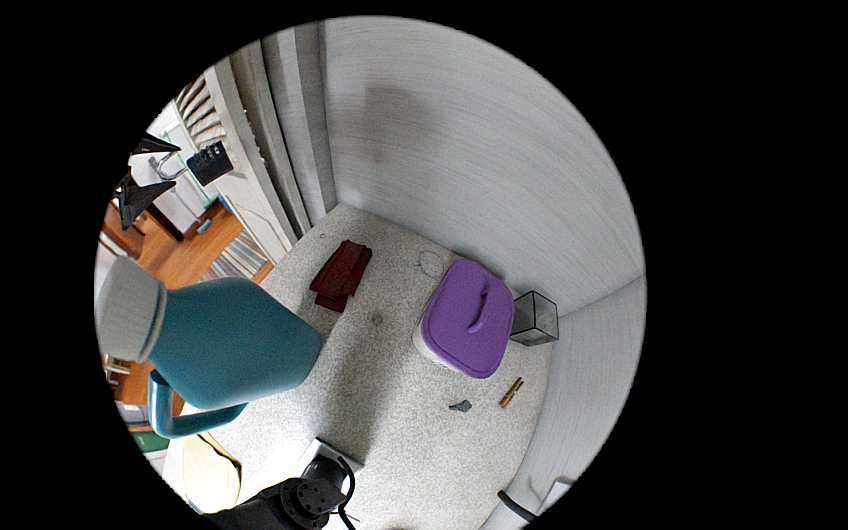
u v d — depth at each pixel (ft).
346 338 0.850
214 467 0.445
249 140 0.580
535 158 0.379
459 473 0.535
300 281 0.982
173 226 5.103
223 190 1.311
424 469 0.563
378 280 0.997
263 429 0.620
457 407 0.695
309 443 0.615
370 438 0.643
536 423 0.603
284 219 1.191
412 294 0.964
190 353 0.183
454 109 0.418
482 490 0.460
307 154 0.841
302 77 0.395
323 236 1.137
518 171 0.476
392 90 0.449
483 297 0.659
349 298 0.944
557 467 0.272
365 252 1.016
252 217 1.484
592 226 0.357
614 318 0.356
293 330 0.484
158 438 1.446
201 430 0.232
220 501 0.321
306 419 0.668
